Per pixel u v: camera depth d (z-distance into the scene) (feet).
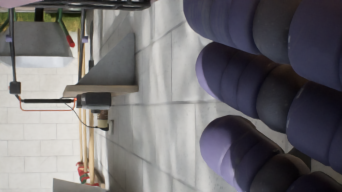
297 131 0.273
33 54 10.408
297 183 0.291
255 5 0.250
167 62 3.964
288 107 0.283
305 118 0.266
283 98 0.284
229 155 0.329
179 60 3.586
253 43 0.261
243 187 0.322
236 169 0.325
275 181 0.301
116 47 5.459
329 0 0.214
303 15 0.220
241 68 0.310
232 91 0.315
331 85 0.224
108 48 8.302
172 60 3.797
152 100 4.566
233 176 0.330
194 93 3.203
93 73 5.377
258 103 0.300
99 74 5.396
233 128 0.340
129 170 5.975
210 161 0.346
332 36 0.207
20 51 10.346
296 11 0.225
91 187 7.924
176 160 3.671
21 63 12.873
